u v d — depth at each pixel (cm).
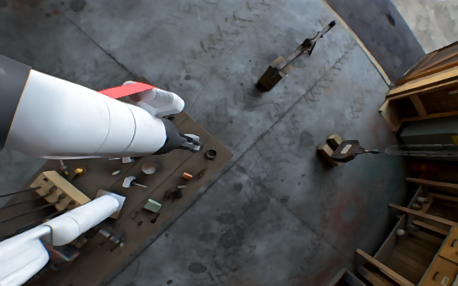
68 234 27.4
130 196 49.4
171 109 14.8
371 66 179.4
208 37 130.7
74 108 6.6
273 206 149.8
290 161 152.7
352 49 171.0
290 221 155.0
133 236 49.7
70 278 44.4
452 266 109.7
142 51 118.4
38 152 6.2
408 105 182.5
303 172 156.7
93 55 109.4
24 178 99.4
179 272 130.1
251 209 144.5
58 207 40.2
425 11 213.8
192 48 127.9
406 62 199.5
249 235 144.9
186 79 127.7
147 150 14.5
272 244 151.1
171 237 128.1
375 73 181.3
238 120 139.2
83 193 45.7
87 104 7.4
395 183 195.8
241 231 142.8
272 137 147.4
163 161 51.6
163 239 126.5
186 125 53.1
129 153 12.7
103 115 8.4
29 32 96.3
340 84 166.3
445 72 129.7
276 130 148.2
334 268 173.8
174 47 124.3
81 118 7.0
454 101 140.1
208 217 135.2
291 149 152.6
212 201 135.7
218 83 134.1
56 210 43.6
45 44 99.5
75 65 106.4
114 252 48.2
